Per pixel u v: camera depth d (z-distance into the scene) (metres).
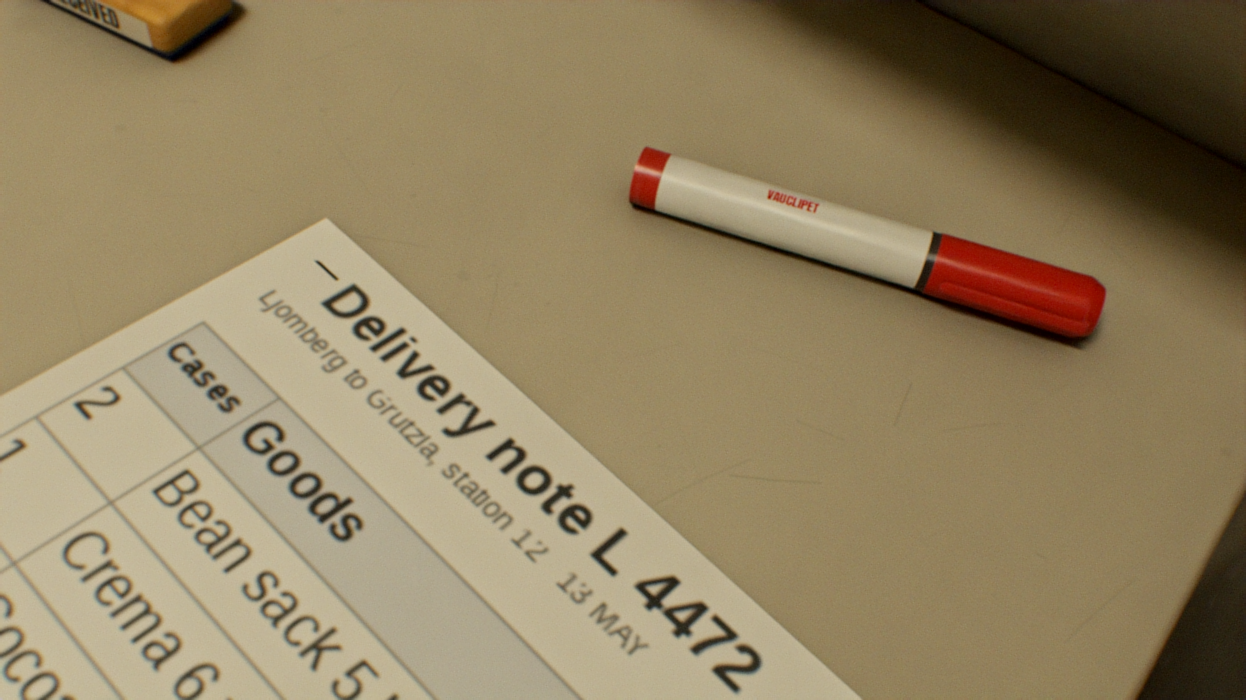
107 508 0.268
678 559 0.277
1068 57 0.413
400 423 0.291
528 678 0.255
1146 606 0.285
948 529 0.292
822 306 0.332
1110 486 0.306
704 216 0.337
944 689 0.265
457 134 0.358
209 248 0.318
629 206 0.348
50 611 0.251
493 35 0.389
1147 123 0.401
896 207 0.361
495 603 0.265
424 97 0.366
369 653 0.254
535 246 0.333
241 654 0.251
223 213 0.327
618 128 0.368
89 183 0.328
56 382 0.286
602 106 0.374
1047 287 0.324
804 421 0.307
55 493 0.268
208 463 0.278
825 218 0.331
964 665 0.270
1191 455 0.315
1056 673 0.271
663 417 0.302
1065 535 0.295
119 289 0.306
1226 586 0.439
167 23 0.349
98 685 0.243
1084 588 0.286
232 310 0.305
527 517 0.279
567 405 0.301
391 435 0.288
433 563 0.269
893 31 0.416
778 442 0.302
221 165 0.338
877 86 0.397
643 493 0.287
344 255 0.321
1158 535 0.298
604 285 0.327
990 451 0.308
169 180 0.332
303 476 0.279
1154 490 0.307
